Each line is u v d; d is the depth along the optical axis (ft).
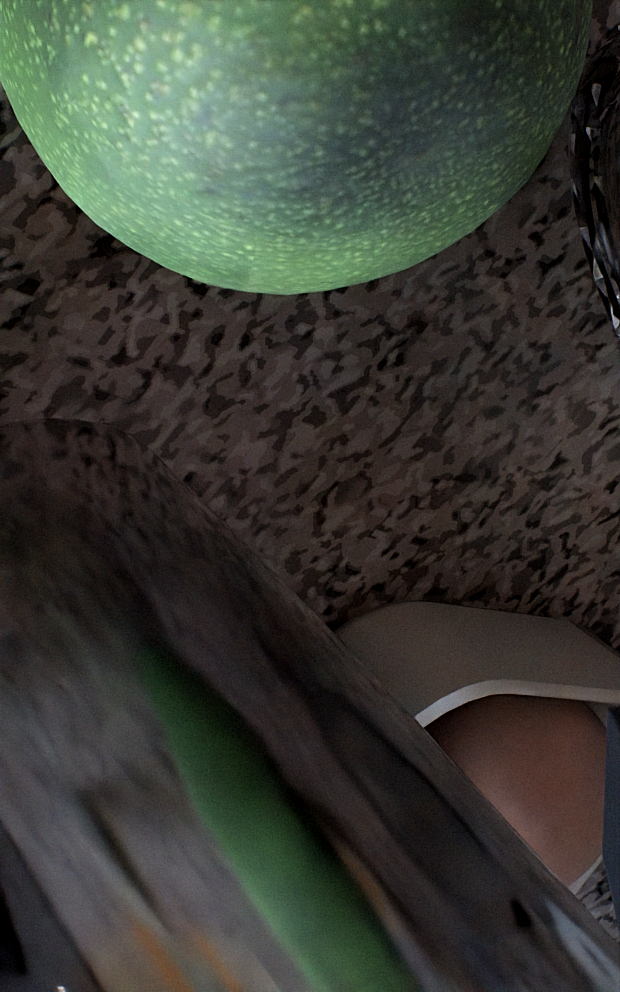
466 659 1.493
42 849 1.118
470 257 1.396
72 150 0.948
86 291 1.260
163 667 1.159
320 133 0.893
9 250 1.217
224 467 1.398
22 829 1.127
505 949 1.068
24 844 1.123
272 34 0.874
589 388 1.528
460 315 1.422
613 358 1.521
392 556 1.530
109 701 1.147
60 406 1.301
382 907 1.071
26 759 1.142
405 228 0.946
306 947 1.057
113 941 1.083
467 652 1.501
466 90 0.902
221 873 1.084
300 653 1.191
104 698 1.149
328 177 0.908
